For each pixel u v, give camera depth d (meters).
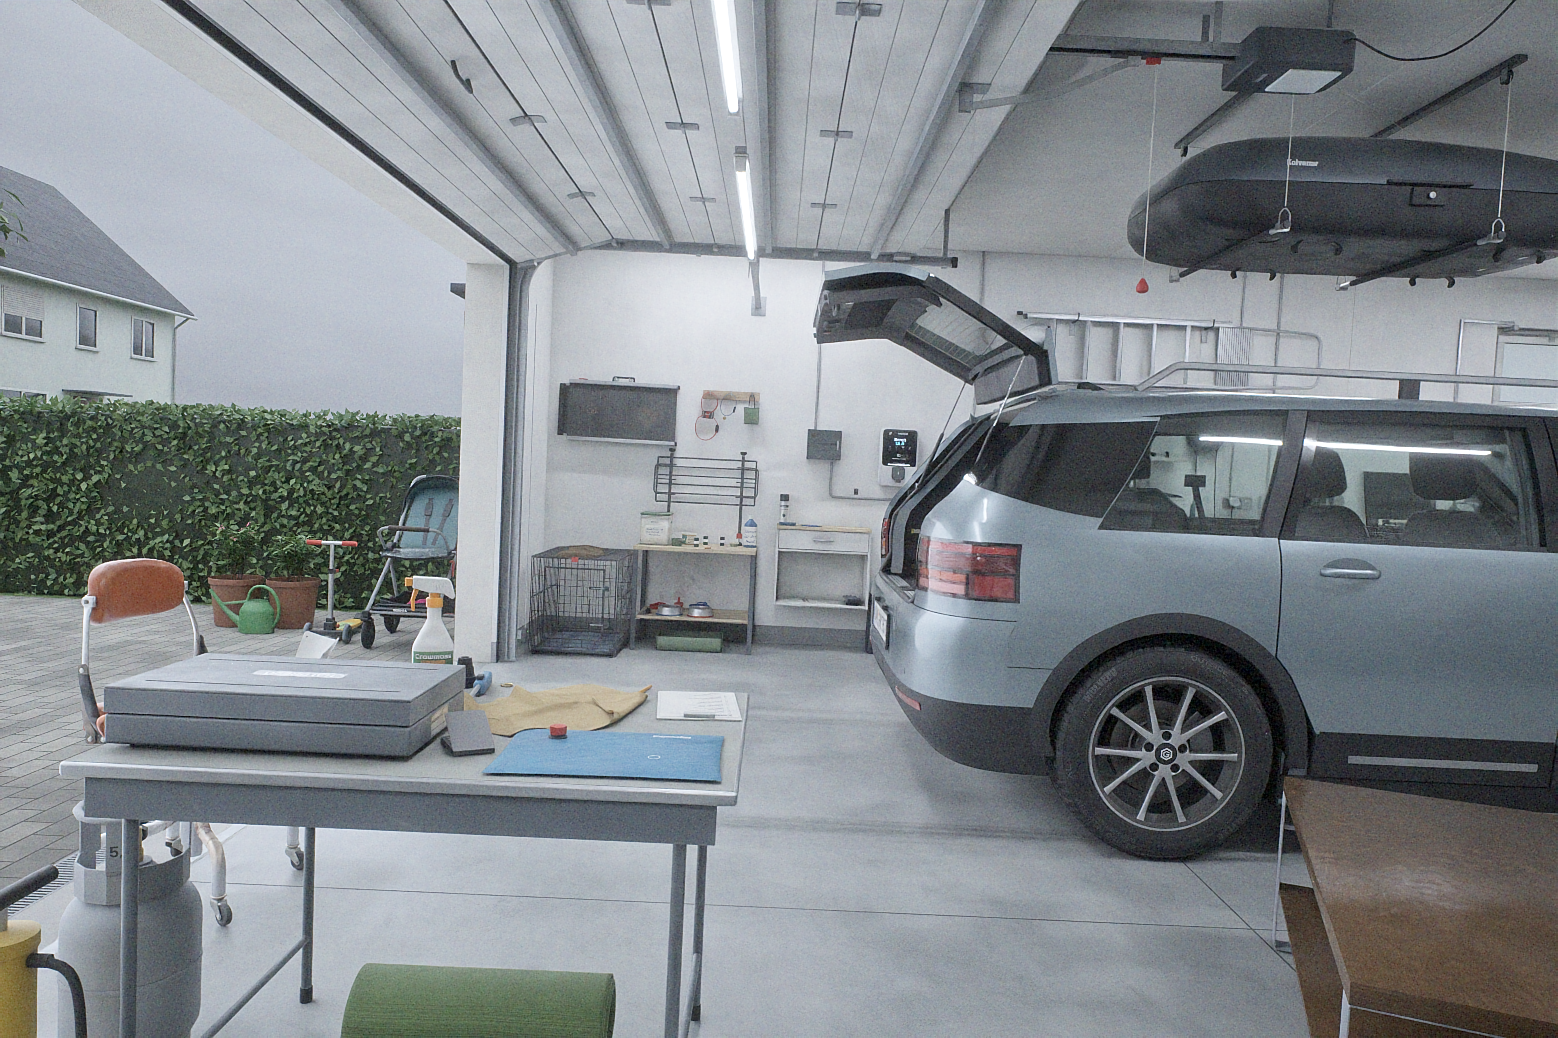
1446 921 1.796
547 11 2.722
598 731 1.774
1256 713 3.192
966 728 3.237
